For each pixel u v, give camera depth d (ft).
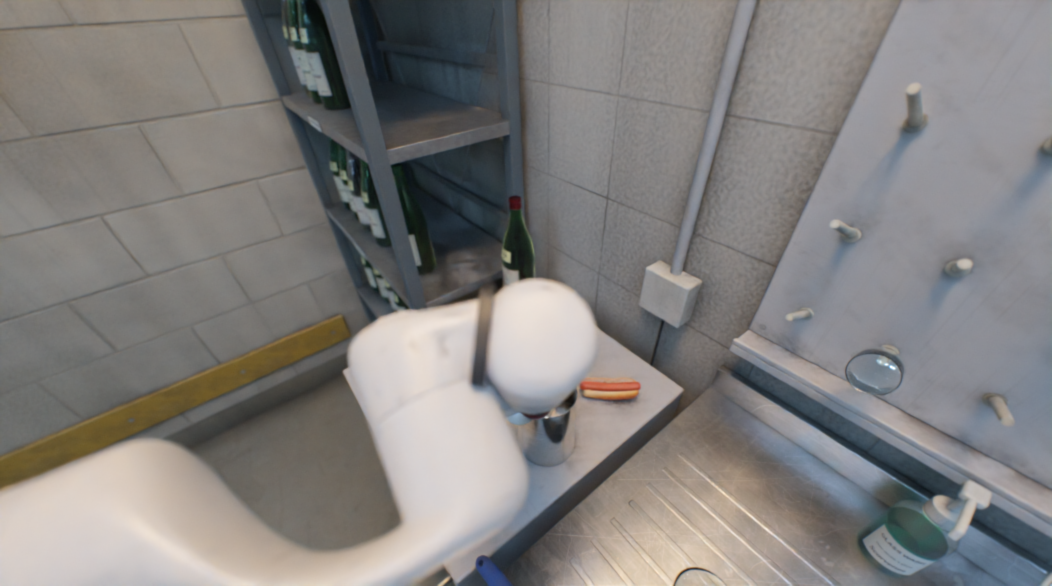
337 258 5.728
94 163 3.768
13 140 3.413
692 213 2.162
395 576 0.565
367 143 2.437
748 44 1.701
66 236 3.894
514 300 0.735
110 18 3.405
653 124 2.225
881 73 1.364
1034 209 1.222
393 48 4.189
